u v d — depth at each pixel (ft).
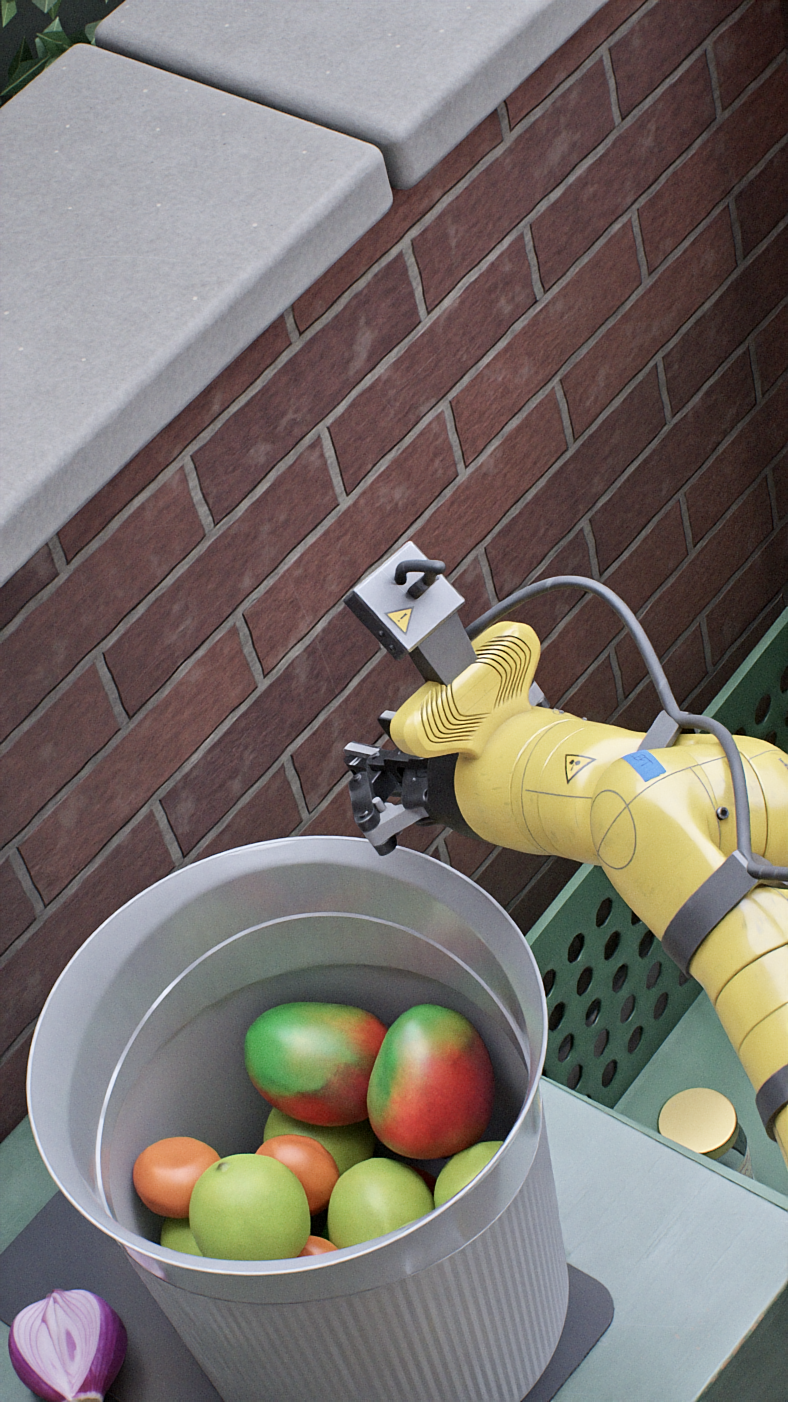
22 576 5.987
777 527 8.489
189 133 6.364
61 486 5.840
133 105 6.465
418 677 7.301
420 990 5.853
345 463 6.709
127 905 5.628
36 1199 6.381
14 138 6.469
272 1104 5.864
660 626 8.170
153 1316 6.133
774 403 8.186
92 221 6.234
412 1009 5.745
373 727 7.230
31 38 7.147
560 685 7.864
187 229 6.159
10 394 5.934
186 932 5.708
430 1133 5.683
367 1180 5.734
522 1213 5.442
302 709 6.960
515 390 7.138
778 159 7.687
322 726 7.054
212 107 6.408
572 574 7.688
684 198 7.399
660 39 7.033
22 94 6.568
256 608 6.660
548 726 5.038
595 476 7.586
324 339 6.465
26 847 6.344
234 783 6.861
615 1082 8.436
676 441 7.842
